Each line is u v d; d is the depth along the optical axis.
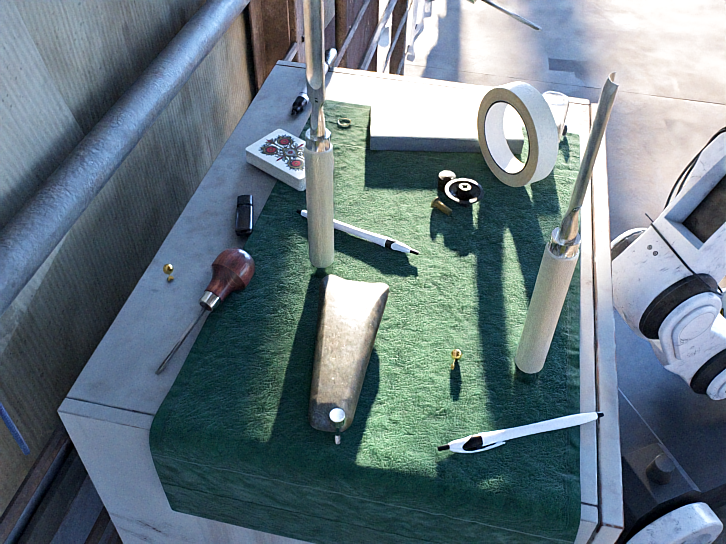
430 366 0.605
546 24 3.141
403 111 0.855
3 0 0.572
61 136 0.680
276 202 0.758
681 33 3.107
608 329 0.649
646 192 2.288
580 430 0.567
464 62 2.877
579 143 0.851
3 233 0.572
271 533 0.617
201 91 1.011
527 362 0.572
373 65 2.481
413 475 0.530
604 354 0.628
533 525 0.517
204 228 0.732
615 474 0.543
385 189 0.778
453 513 0.528
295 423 0.560
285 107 0.902
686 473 1.365
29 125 0.630
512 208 0.759
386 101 0.870
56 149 0.676
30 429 0.726
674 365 1.334
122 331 0.631
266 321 0.637
